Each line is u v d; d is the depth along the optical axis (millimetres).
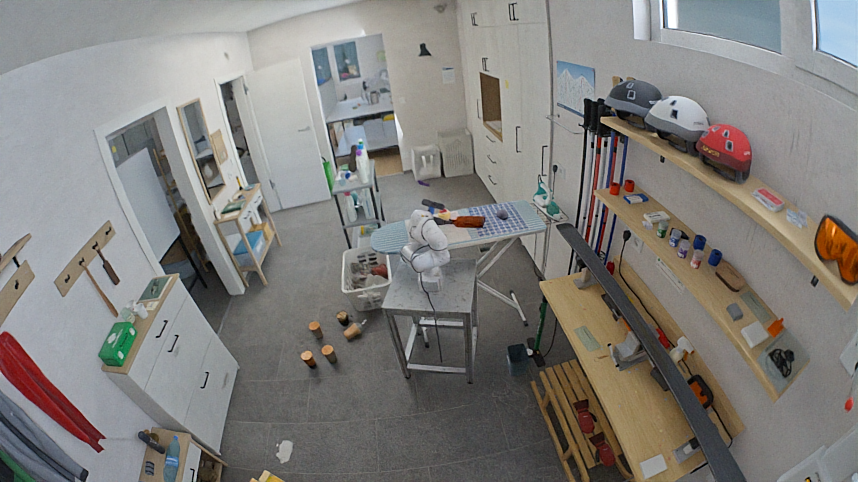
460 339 2325
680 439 726
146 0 906
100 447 709
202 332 1808
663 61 911
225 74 2946
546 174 2270
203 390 1617
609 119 1088
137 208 2065
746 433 588
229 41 2973
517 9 1993
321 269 3199
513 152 2885
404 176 4860
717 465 495
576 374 1695
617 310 1159
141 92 1577
